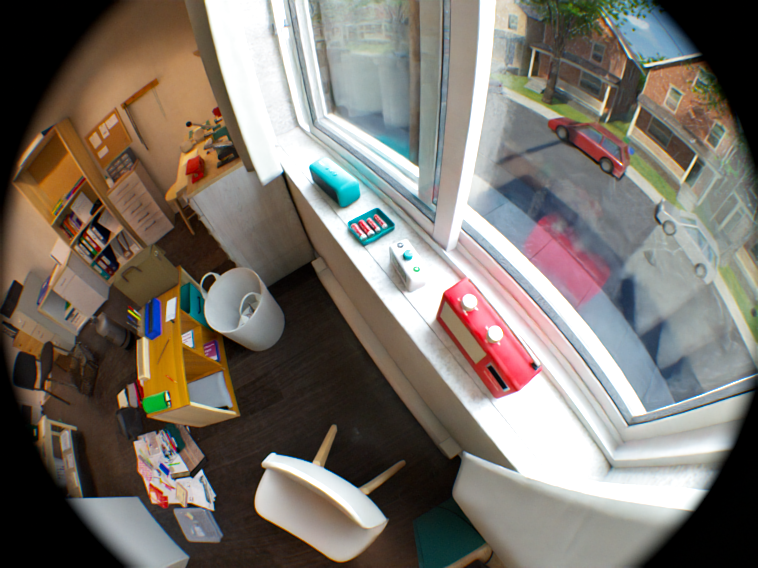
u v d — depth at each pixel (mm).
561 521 68
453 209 429
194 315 1188
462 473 275
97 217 1314
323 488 365
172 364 862
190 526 657
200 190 876
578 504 66
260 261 1396
